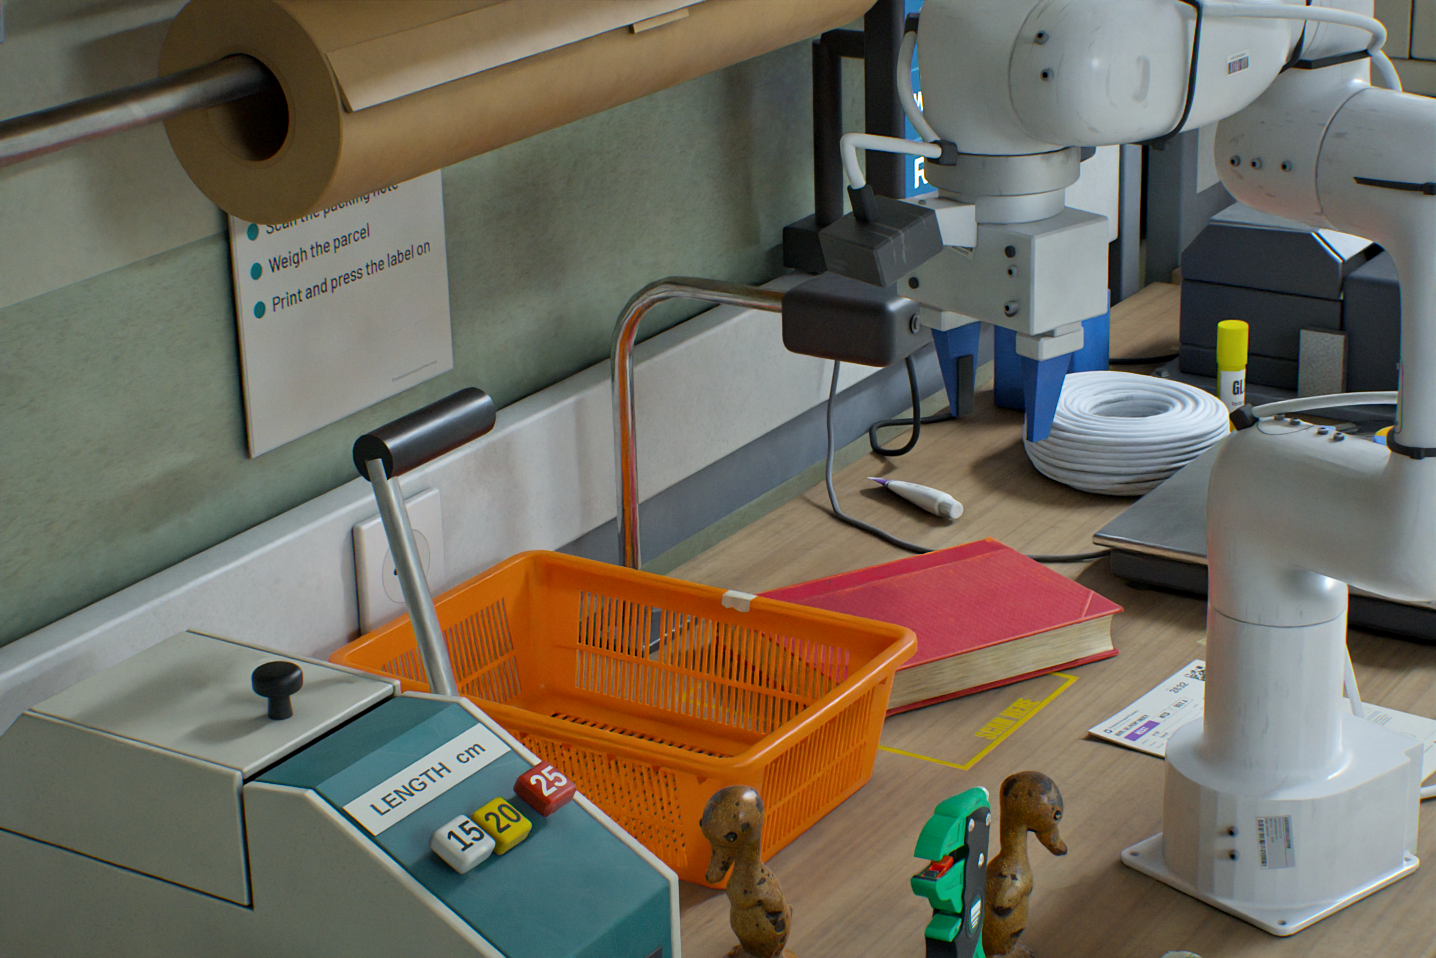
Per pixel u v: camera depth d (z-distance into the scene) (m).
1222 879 1.654
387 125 1.542
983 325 2.617
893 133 2.066
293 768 1.408
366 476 1.498
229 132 1.566
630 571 1.914
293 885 1.397
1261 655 1.621
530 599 1.949
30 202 1.624
